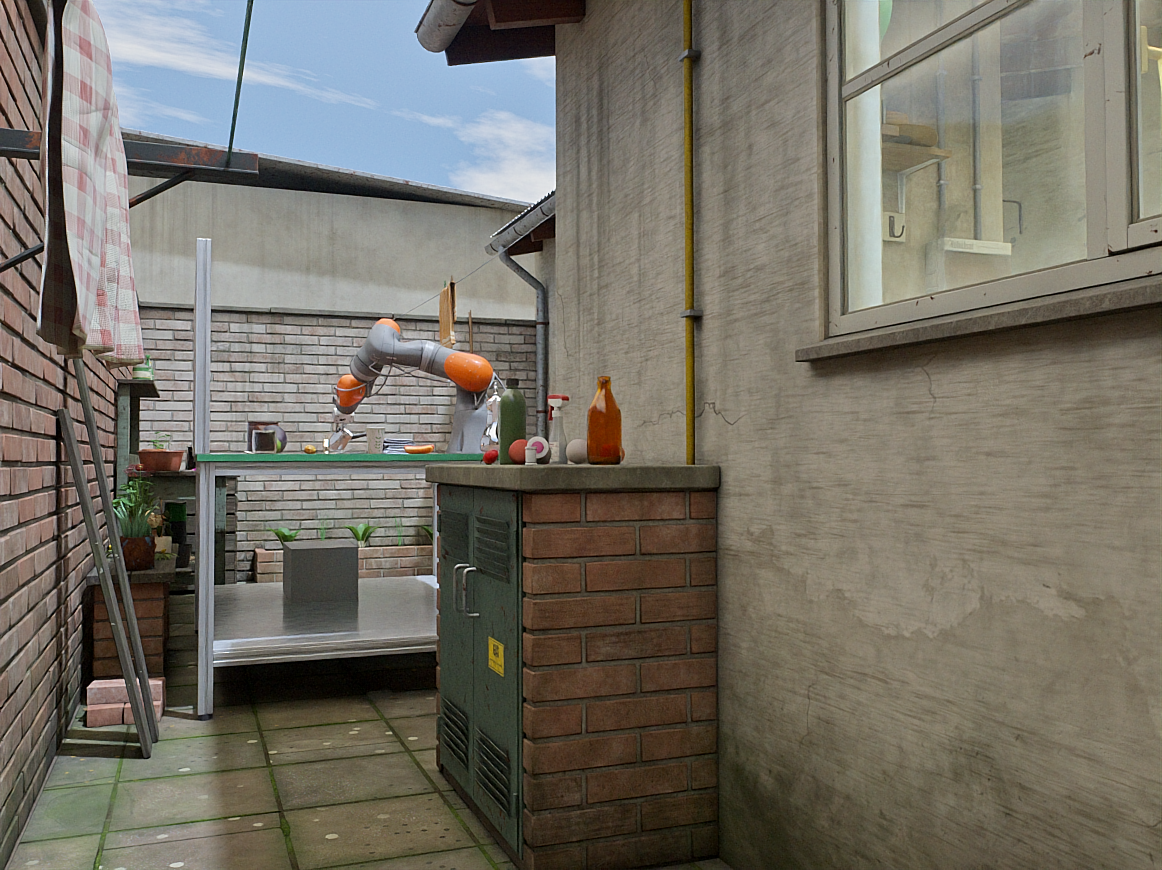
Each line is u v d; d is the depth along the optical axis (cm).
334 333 759.9
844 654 180.3
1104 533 129.3
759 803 206.5
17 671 228.3
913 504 163.4
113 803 258.7
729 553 218.9
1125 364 126.6
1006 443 144.9
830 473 184.6
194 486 529.7
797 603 194.3
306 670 420.8
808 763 190.4
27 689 245.6
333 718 342.5
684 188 233.2
